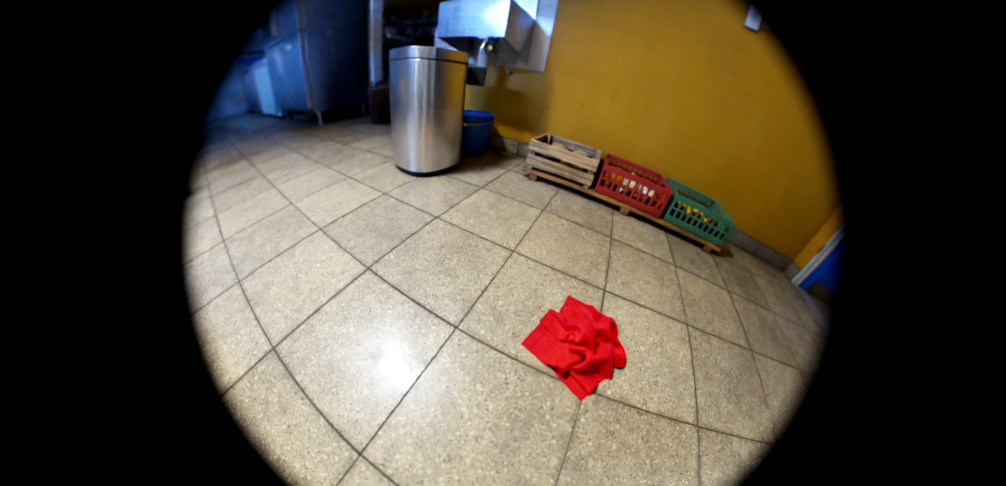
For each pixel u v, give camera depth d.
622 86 0.964
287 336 0.320
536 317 0.500
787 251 0.883
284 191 0.712
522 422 0.315
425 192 0.864
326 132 1.485
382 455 0.228
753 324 0.548
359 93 1.902
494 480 0.235
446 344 0.410
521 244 0.703
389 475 0.209
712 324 0.537
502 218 0.802
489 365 0.392
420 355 0.380
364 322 0.402
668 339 0.485
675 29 0.689
